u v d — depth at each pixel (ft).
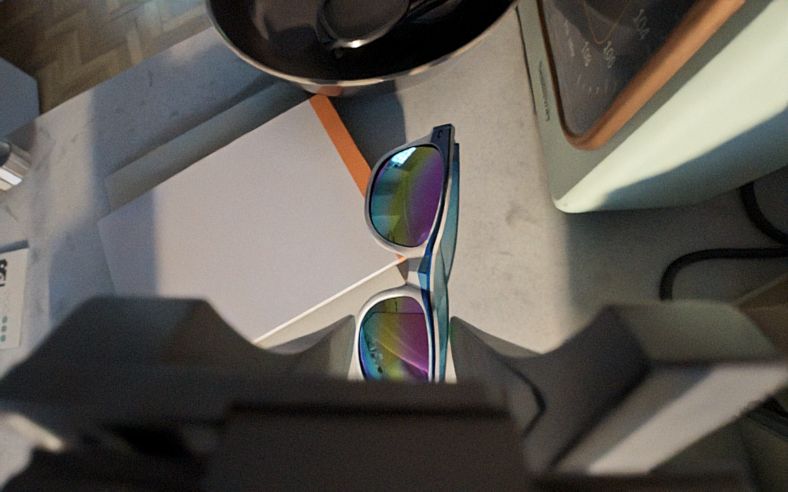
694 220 0.684
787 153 0.400
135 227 0.764
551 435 0.183
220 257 0.722
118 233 0.766
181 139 0.843
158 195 0.777
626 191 0.530
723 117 0.324
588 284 0.680
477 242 0.725
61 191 0.884
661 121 0.356
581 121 0.524
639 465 0.181
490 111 0.793
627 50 0.393
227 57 0.922
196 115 0.888
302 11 0.854
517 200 0.737
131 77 0.949
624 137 0.420
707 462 0.582
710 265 0.660
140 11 5.157
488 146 0.773
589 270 0.686
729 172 0.459
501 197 0.742
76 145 0.915
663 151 0.397
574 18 0.517
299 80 0.604
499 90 0.804
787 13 0.214
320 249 0.701
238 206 0.746
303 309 0.676
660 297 0.650
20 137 0.951
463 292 0.705
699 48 0.291
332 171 0.739
